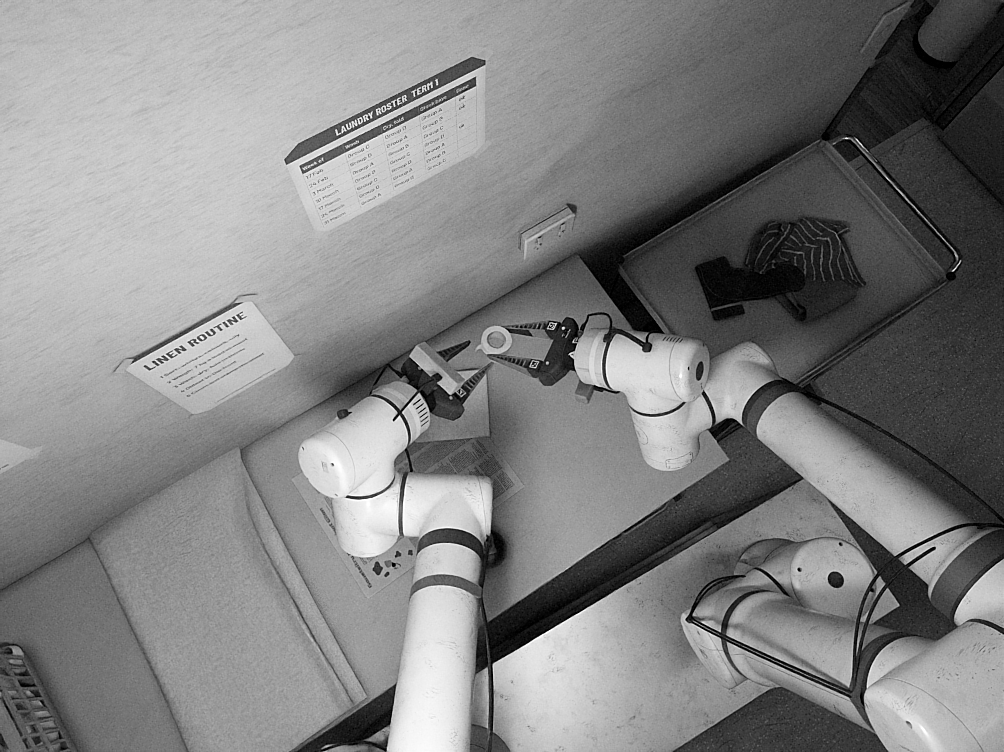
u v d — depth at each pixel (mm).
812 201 1841
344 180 1021
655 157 1569
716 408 1198
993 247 2805
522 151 1231
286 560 1550
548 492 1609
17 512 1295
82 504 1415
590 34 1060
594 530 1585
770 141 1905
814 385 2634
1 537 1341
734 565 1625
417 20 846
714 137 1663
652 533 2472
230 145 845
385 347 1609
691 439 1213
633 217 1804
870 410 2608
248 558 1539
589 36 1063
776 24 1365
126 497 1503
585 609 1594
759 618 1208
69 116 697
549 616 2258
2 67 622
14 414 1046
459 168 1164
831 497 1039
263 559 1512
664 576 1616
